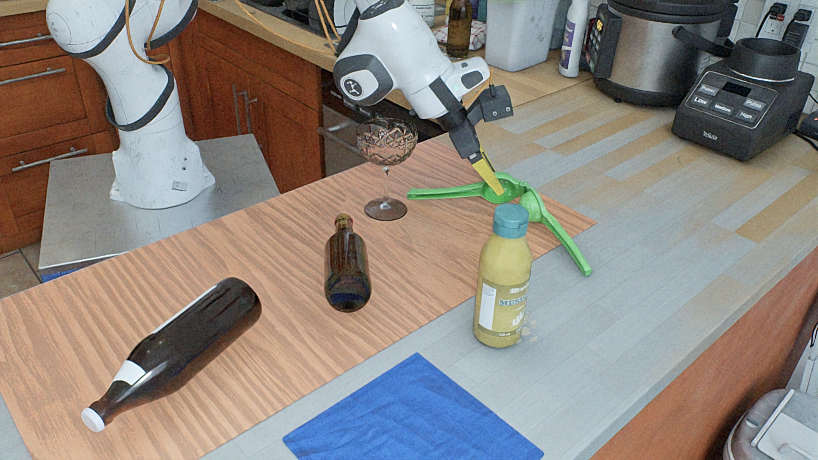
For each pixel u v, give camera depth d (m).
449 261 0.965
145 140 1.108
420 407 0.733
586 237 1.032
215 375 0.763
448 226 1.043
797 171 1.242
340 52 1.034
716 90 1.282
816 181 1.211
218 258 0.953
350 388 0.755
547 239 1.021
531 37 1.619
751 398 1.423
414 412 0.726
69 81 2.277
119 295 0.877
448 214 1.073
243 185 1.245
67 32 0.940
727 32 1.437
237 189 1.232
